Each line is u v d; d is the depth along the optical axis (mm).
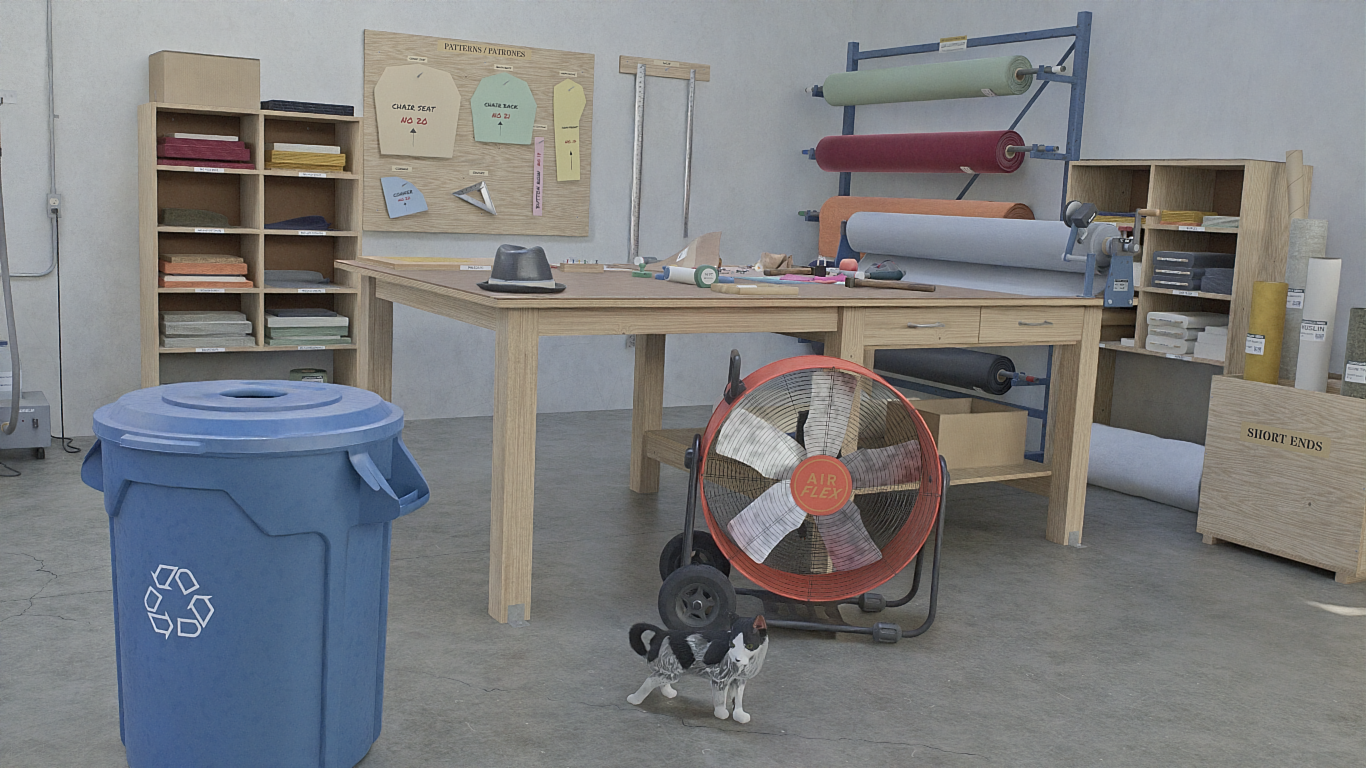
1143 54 5740
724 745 2775
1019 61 5899
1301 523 4384
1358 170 4901
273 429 2317
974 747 2824
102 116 5580
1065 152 6148
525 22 6500
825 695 3085
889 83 6567
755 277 4610
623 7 6763
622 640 3403
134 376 5799
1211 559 4493
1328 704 3174
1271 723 3036
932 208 6309
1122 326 5615
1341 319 4979
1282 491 4441
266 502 2316
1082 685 3227
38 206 5505
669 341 7200
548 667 3185
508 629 3448
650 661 2957
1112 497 5420
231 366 6009
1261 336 4566
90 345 5688
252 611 2357
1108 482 5540
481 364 6645
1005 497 5327
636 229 6951
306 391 2593
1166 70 5638
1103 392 5913
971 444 4601
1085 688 3208
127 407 2378
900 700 3075
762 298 3665
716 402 5092
